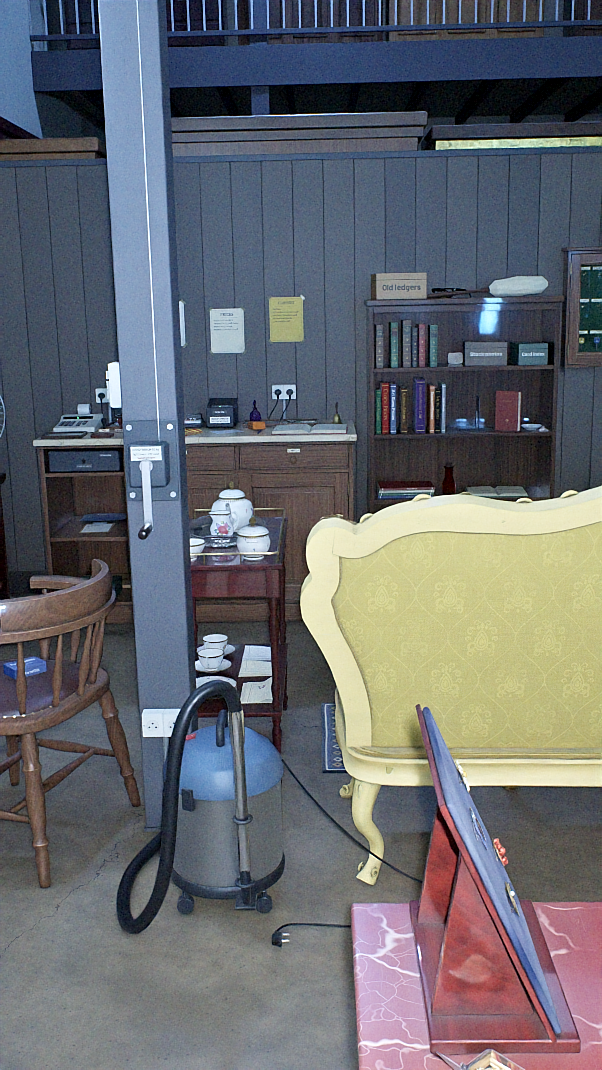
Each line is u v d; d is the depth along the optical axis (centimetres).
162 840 244.6
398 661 258.9
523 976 101.0
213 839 259.6
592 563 243.4
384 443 541.4
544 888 276.3
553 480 513.7
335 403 540.3
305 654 460.3
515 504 240.4
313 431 488.3
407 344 504.6
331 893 276.1
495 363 508.0
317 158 513.4
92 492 548.0
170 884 282.0
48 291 530.6
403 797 327.9
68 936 259.9
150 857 293.0
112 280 528.7
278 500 495.2
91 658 301.9
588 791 329.2
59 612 274.9
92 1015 231.0
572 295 516.4
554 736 267.6
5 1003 235.6
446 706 264.4
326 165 514.3
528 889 276.0
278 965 246.9
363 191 516.7
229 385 539.3
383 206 518.1
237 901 260.2
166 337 277.9
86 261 526.9
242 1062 215.9
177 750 240.1
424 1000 109.0
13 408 544.2
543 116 1162.1
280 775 266.5
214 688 241.9
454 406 536.4
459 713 265.2
